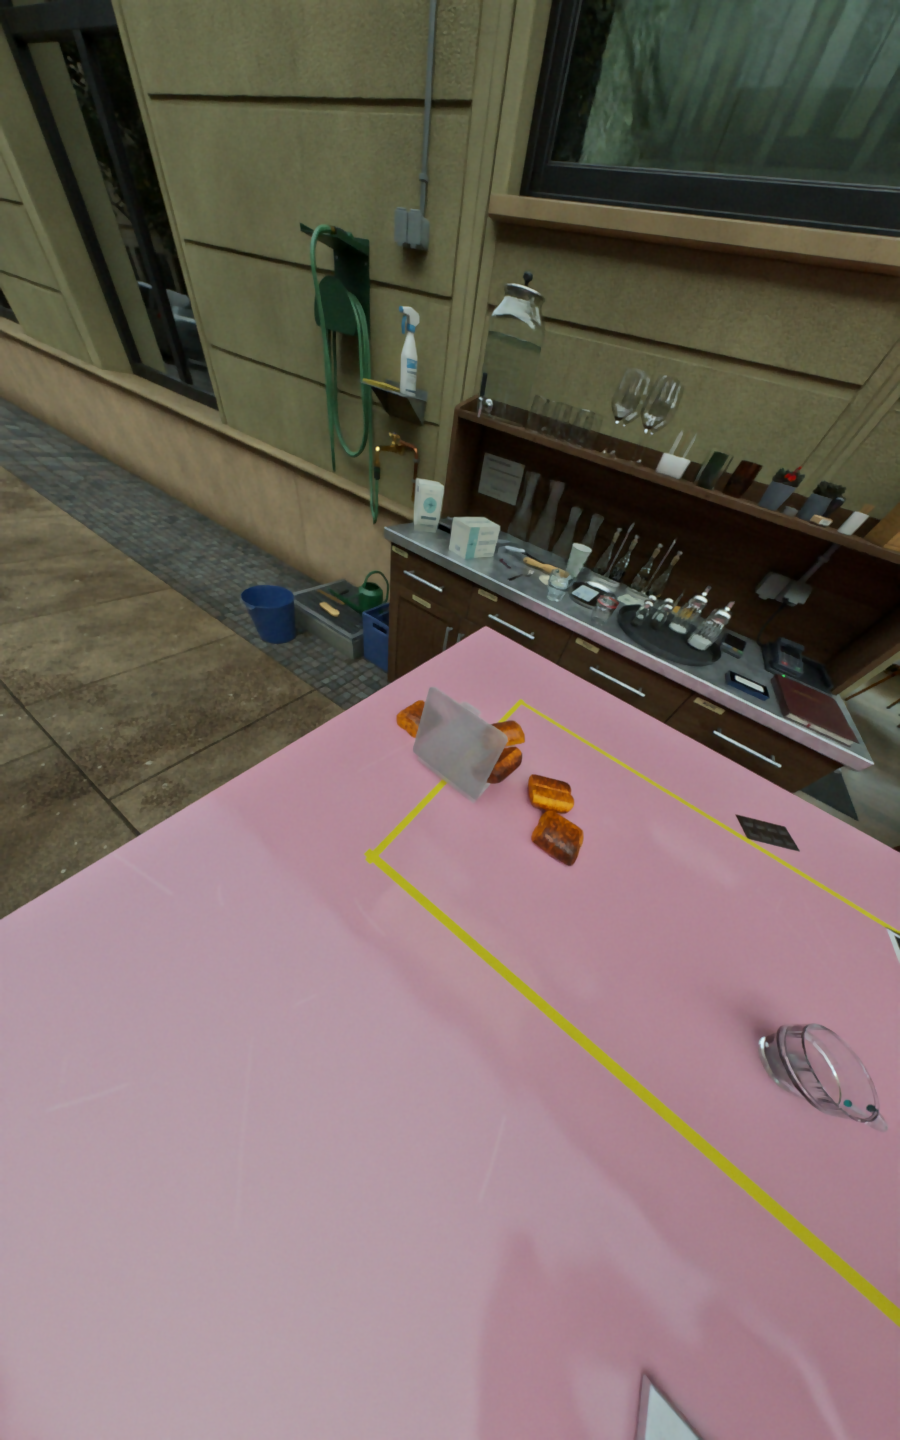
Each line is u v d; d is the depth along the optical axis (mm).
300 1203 304
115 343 2742
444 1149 342
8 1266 258
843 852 755
